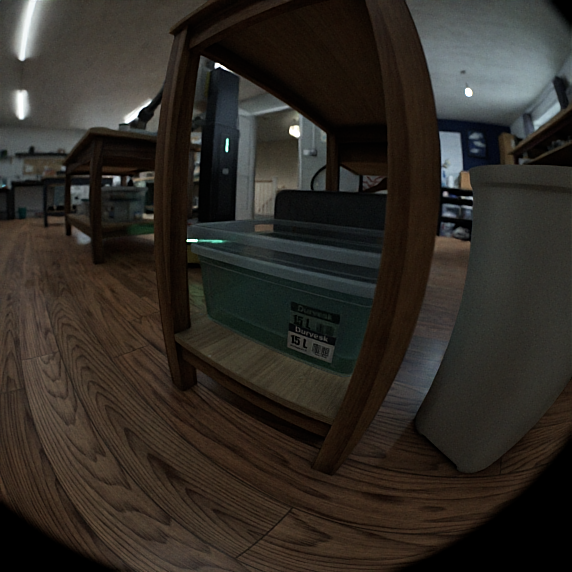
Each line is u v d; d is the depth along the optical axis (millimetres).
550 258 108
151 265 1327
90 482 124
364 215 539
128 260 1387
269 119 5022
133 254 1546
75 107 3307
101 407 306
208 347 359
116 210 1413
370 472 195
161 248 373
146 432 279
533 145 690
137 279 1074
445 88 2214
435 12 941
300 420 248
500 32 652
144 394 380
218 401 396
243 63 451
